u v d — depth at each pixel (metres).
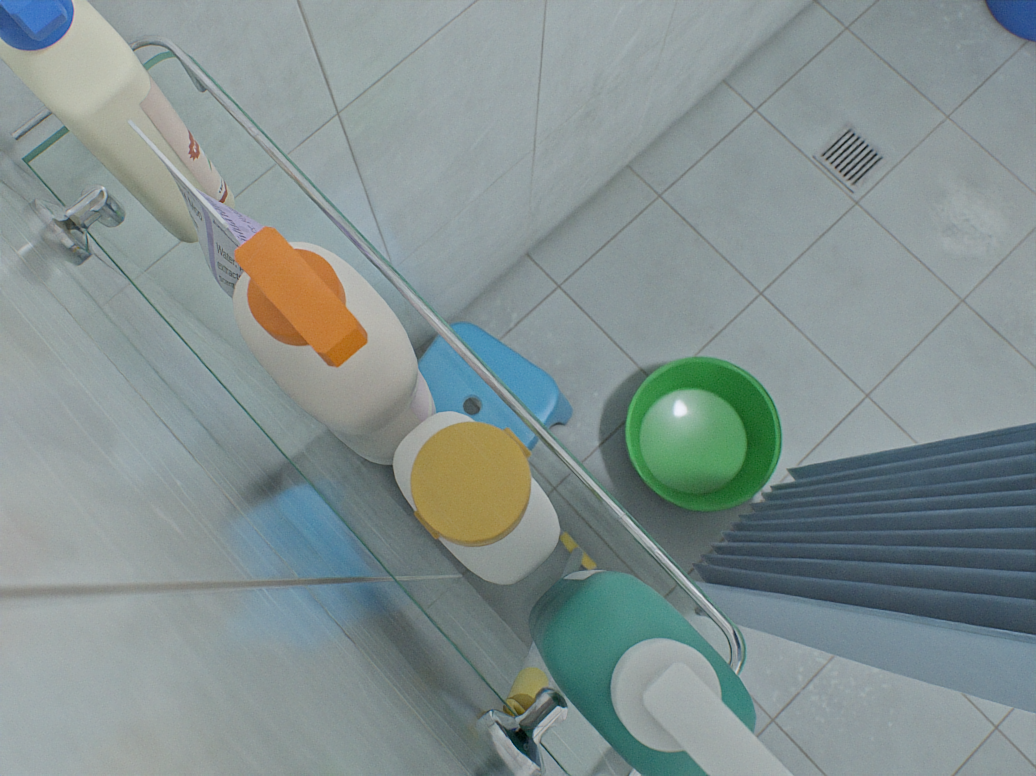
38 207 0.488
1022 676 0.625
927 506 0.903
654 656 0.272
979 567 0.735
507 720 0.443
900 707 1.598
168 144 0.422
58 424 0.218
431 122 1.021
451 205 1.271
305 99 0.800
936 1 1.909
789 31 1.892
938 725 1.592
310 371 0.331
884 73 1.872
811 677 1.609
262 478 0.442
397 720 0.282
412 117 0.977
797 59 1.878
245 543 0.294
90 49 0.364
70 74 0.362
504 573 0.322
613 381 1.726
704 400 1.714
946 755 1.581
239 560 0.269
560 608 0.314
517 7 0.959
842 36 1.890
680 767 0.290
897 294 1.766
